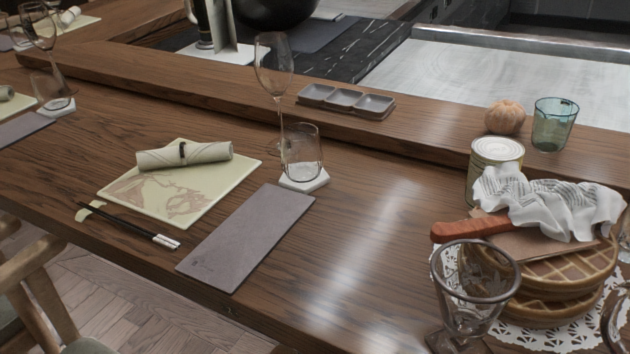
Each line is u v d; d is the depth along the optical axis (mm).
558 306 565
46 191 899
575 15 3396
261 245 731
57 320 971
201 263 708
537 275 557
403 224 758
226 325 1553
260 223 773
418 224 756
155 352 1487
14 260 877
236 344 1491
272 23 1546
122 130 1077
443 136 880
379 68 1402
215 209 821
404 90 1273
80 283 1748
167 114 1127
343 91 1031
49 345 1131
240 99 1064
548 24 3566
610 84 1222
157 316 1606
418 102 996
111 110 1165
